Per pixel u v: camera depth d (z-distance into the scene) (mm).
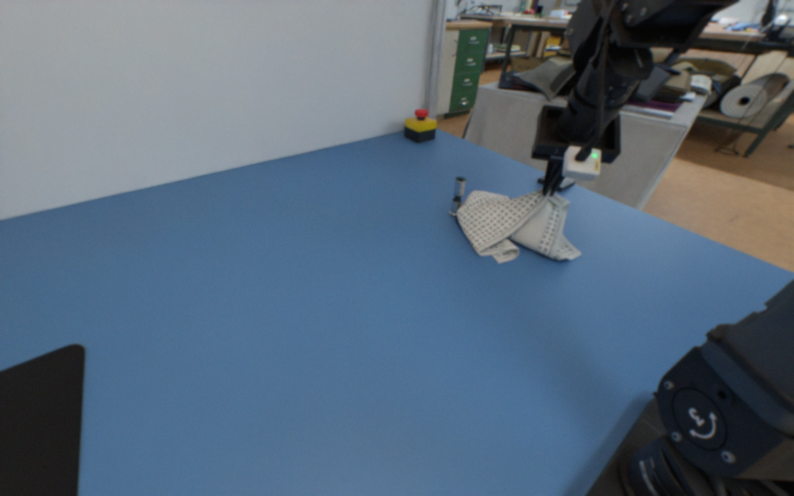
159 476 262
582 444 288
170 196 628
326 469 269
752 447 169
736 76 3373
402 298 426
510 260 493
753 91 2708
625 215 608
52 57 488
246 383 327
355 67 781
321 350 360
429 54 882
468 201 572
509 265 484
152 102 587
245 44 624
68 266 461
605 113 350
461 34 3013
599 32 330
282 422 298
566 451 284
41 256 478
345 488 259
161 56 561
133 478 261
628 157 1282
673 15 264
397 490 258
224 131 684
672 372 220
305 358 351
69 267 460
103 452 275
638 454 254
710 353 191
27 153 527
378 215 589
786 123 3701
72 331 373
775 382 159
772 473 173
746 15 4384
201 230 539
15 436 281
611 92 329
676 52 291
